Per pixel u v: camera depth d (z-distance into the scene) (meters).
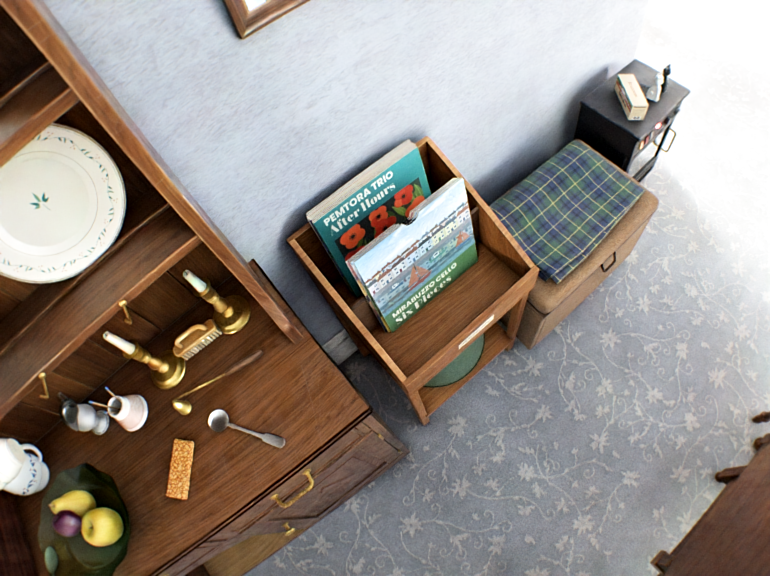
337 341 1.641
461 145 1.320
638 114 1.363
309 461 0.813
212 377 0.898
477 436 1.557
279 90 0.801
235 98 0.752
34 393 0.808
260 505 0.867
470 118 1.253
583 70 1.482
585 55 1.417
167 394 0.898
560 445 1.483
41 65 0.419
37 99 0.395
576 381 1.574
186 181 0.804
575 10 1.194
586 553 1.293
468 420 1.589
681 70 2.186
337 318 1.557
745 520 0.869
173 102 0.679
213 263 0.940
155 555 0.742
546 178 1.411
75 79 0.380
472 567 1.350
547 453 1.480
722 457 1.322
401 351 1.169
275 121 0.845
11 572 0.697
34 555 0.769
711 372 1.468
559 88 1.460
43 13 0.344
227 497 0.779
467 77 1.116
